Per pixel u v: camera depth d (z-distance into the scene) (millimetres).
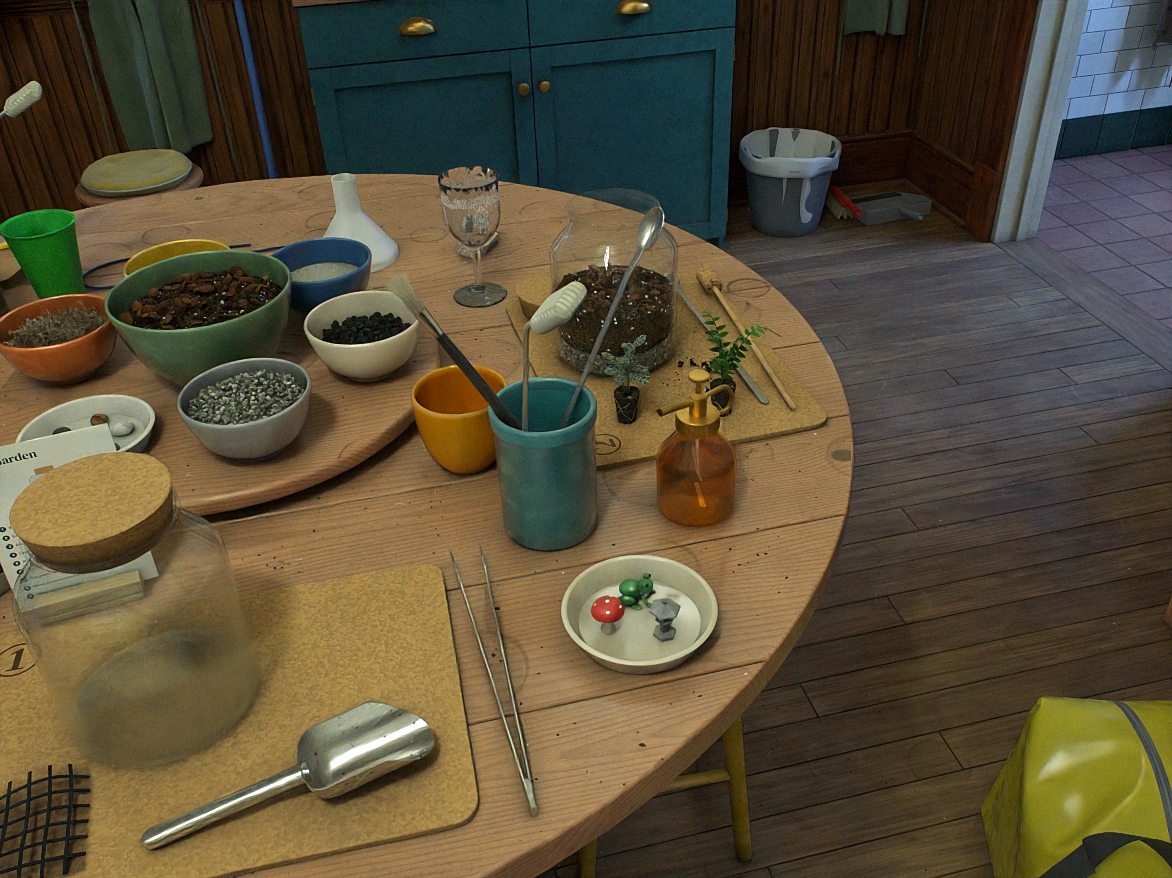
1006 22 3180
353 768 726
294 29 3127
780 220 3514
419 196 1588
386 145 2970
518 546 925
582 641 800
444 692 784
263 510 979
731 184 3736
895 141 3801
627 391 1048
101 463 711
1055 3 3054
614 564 874
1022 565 2204
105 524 658
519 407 916
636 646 816
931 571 2198
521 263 1389
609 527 942
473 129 3004
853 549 2262
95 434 825
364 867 676
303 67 3190
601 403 1096
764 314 1253
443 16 2813
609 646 817
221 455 959
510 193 1586
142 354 1027
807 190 3428
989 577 2178
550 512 890
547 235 1458
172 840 684
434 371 1013
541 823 697
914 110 3762
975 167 3437
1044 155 3324
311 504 984
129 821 703
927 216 3655
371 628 841
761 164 3399
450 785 717
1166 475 2435
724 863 1669
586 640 823
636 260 872
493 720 770
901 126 3782
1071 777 1433
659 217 870
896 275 3299
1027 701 1912
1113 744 1428
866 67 3628
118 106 3066
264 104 3220
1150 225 3529
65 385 1106
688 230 3336
